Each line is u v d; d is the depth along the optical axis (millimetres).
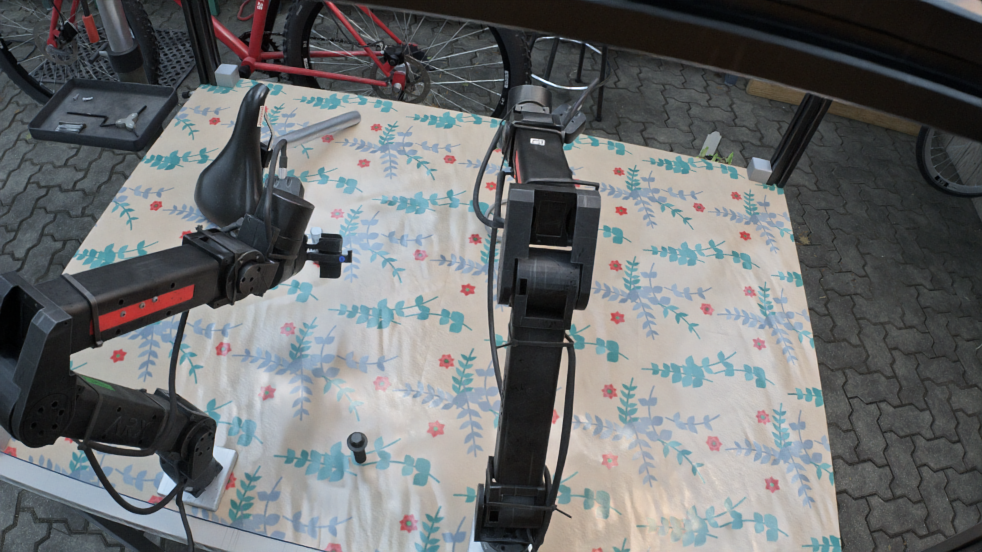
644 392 922
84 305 455
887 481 1697
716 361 969
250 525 743
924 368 1975
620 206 1165
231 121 1212
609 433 875
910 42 151
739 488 837
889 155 2748
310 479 791
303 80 1636
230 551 722
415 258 1038
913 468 1729
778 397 937
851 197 2506
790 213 2392
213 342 900
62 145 2241
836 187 2539
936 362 1997
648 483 833
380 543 749
